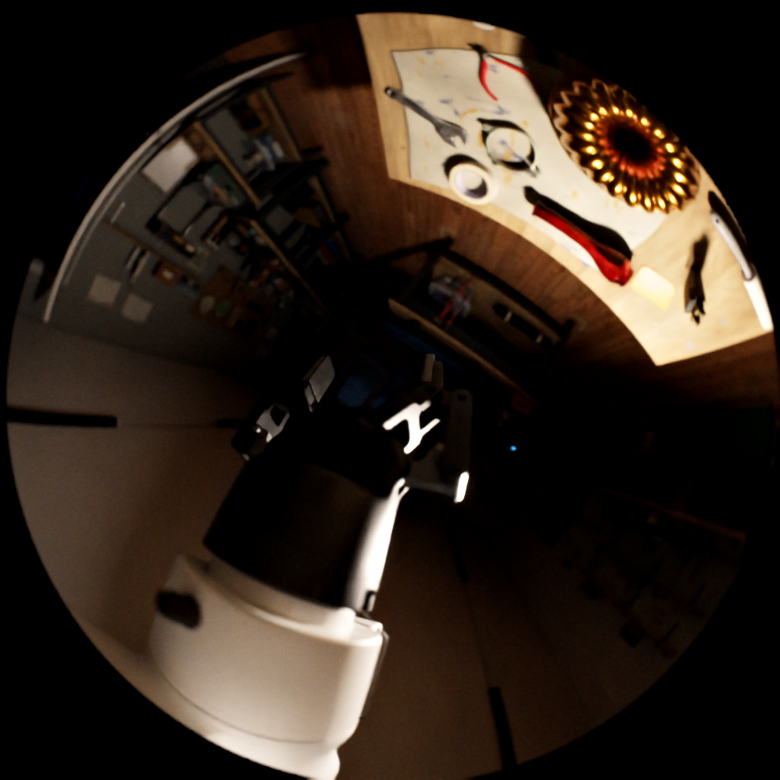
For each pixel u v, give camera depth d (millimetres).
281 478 72
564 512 2353
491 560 2713
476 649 915
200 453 1225
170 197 765
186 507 805
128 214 517
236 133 731
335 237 2297
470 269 1581
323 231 2166
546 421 3825
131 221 588
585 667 491
